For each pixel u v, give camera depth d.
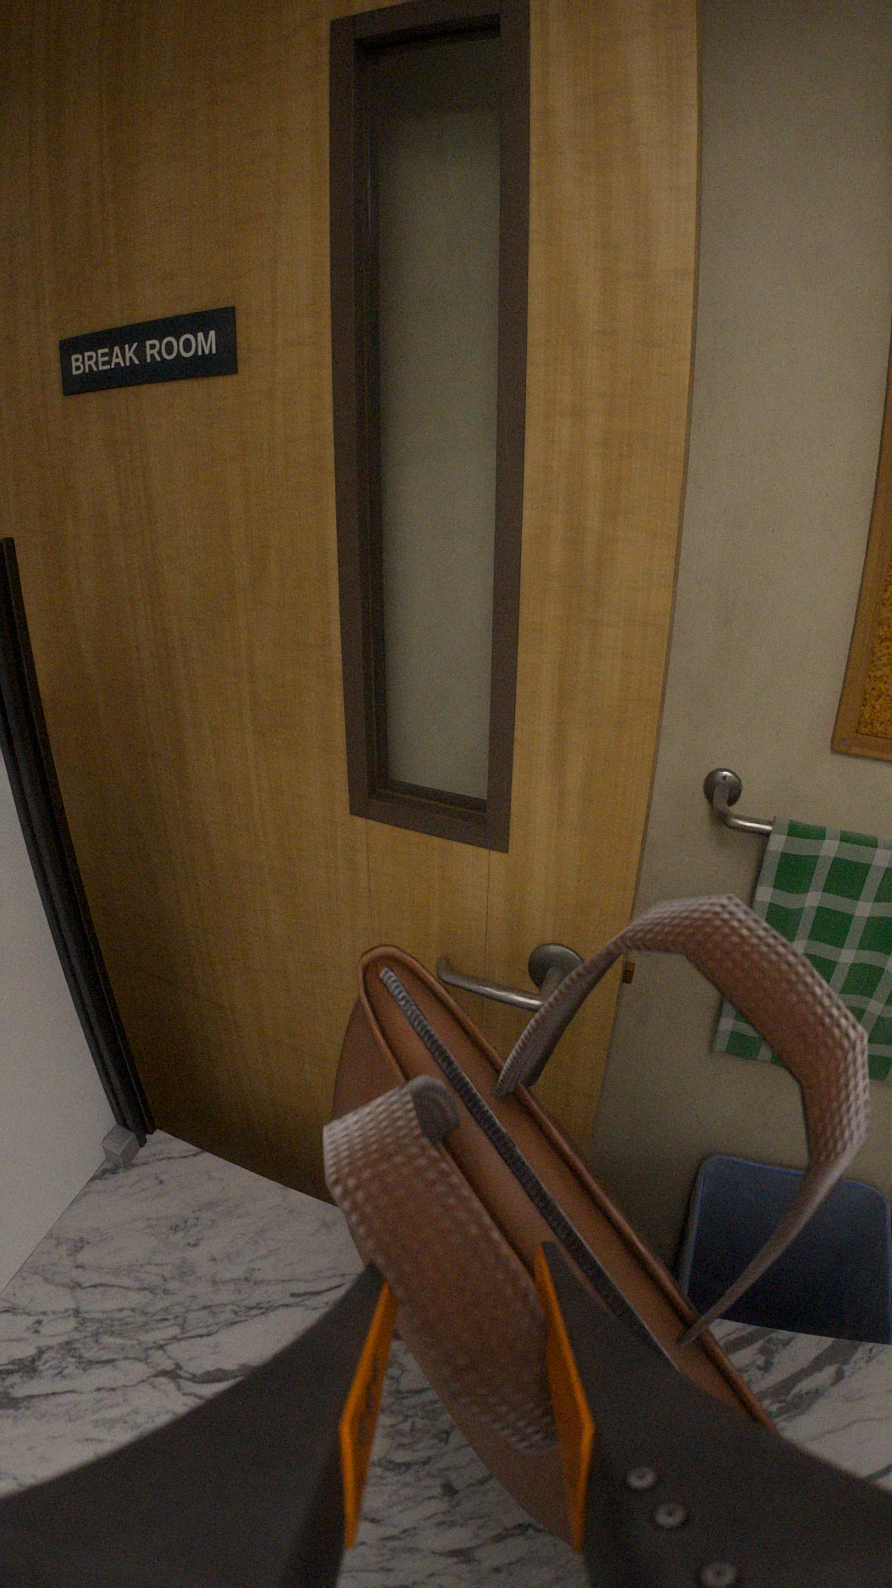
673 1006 0.957
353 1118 0.161
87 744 0.951
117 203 0.621
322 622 0.724
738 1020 0.829
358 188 0.543
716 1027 0.944
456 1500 0.445
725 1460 0.064
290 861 0.872
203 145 0.565
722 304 0.616
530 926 0.767
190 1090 1.210
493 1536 0.419
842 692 0.711
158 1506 0.055
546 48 0.434
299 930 0.915
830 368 0.602
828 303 0.578
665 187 0.452
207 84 0.536
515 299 0.530
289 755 0.808
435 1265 0.125
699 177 0.454
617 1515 0.059
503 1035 0.845
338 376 0.613
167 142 0.575
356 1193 0.137
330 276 0.577
